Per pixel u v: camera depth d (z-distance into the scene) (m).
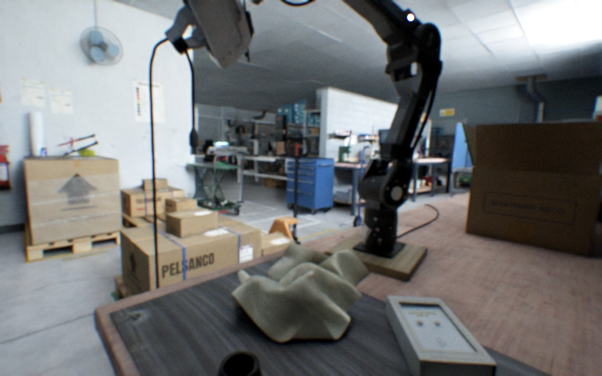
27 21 3.275
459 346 0.287
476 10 3.828
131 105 4.105
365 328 0.348
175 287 0.439
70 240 2.817
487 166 0.726
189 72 4.632
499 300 0.426
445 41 4.936
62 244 2.717
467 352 0.272
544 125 0.615
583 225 0.617
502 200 0.712
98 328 0.364
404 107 0.554
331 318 0.334
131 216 3.648
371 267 0.509
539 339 0.339
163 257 1.573
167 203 3.815
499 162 0.704
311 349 0.309
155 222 0.455
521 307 0.409
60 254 2.769
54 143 3.559
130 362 0.287
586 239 0.616
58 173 2.677
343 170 5.367
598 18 3.957
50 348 1.512
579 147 0.595
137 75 4.116
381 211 0.544
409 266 0.499
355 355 0.302
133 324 0.343
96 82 3.789
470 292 0.448
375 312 0.382
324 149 4.965
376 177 0.559
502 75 7.004
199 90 9.980
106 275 2.358
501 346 0.325
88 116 3.769
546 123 0.611
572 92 7.124
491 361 0.261
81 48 3.641
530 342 0.333
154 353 0.297
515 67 6.325
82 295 2.041
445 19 4.113
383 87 8.712
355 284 0.440
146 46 4.155
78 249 2.810
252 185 8.003
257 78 7.986
